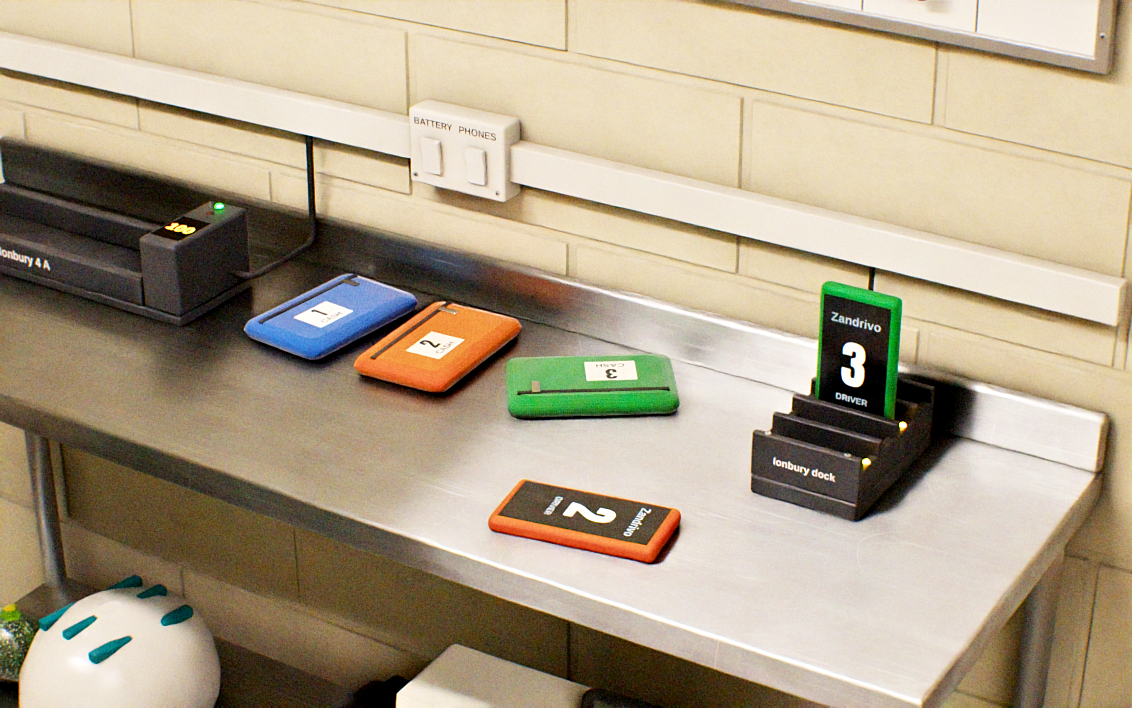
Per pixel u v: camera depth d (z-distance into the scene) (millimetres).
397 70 2333
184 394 2202
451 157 2294
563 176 2241
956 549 1931
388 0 2303
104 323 2351
